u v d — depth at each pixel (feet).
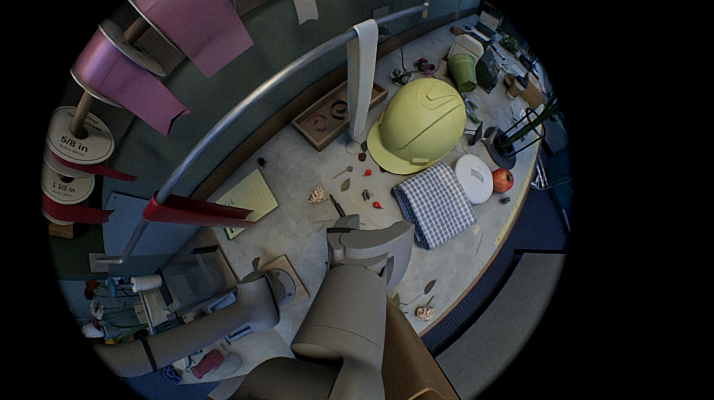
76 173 0.217
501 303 1.877
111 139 0.373
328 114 1.541
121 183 0.824
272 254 1.380
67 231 0.249
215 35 0.322
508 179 0.828
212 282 1.470
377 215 1.253
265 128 1.501
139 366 0.198
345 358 0.189
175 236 1.744
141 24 0.178
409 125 0.916
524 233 2.513
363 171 1.361
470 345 1.753
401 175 1.274
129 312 1.169
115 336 0.774
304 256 1.314
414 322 0.962
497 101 1.119
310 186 1.442
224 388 1.761
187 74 0.717
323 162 1.466
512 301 1.596
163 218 0.533
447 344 2.538
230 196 1.578
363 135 1.436
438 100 0.786
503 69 1.104
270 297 0.944
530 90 0.781
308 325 0.288
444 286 0.974
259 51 0.893
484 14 0.952
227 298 1.653
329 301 0.334
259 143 1.608
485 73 1.051
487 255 0.910
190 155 0.466
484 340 1.534
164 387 3.743
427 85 0.829
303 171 1.491
